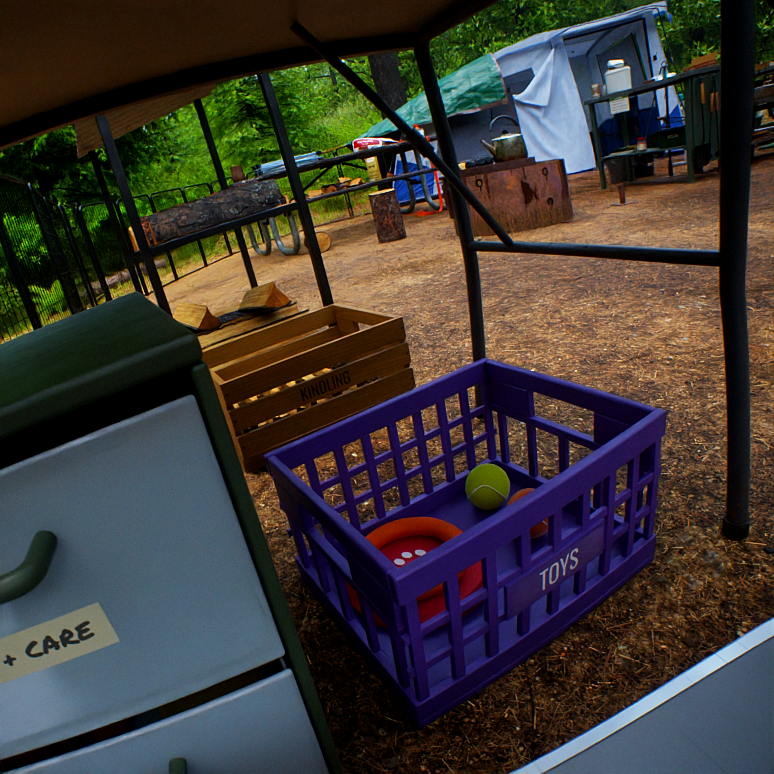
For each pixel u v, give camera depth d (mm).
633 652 441
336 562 536
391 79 9820
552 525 442
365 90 607
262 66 681
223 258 6690
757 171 2761
